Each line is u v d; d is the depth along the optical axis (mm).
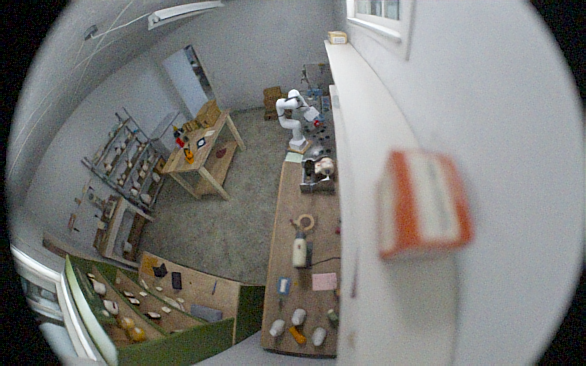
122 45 682
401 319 224
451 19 133
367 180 401
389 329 219
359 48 945
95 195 1316
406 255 251
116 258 1497
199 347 485
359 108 564
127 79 1760
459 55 171
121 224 2021
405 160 262
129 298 607
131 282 750
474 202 215
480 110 169
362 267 298
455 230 182
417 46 310
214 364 470
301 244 876
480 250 180
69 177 876
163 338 330
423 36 261
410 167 253
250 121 3518
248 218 2265
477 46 111
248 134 3264
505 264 108
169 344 336
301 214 1208
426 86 339
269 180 2557
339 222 1146
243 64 2810
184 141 2083
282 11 1874
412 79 405
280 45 2476
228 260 1972
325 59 1851
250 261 1939
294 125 1347
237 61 2738
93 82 786
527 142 75
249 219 2255
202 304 924
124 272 812
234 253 2017
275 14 1923
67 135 732
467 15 85
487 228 171
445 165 243
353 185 400
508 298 75
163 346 304
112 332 233
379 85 657
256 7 1775
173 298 944
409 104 467
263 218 2235
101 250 1271
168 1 515
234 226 2227
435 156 257
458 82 208
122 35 486
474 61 138
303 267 1013
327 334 762
